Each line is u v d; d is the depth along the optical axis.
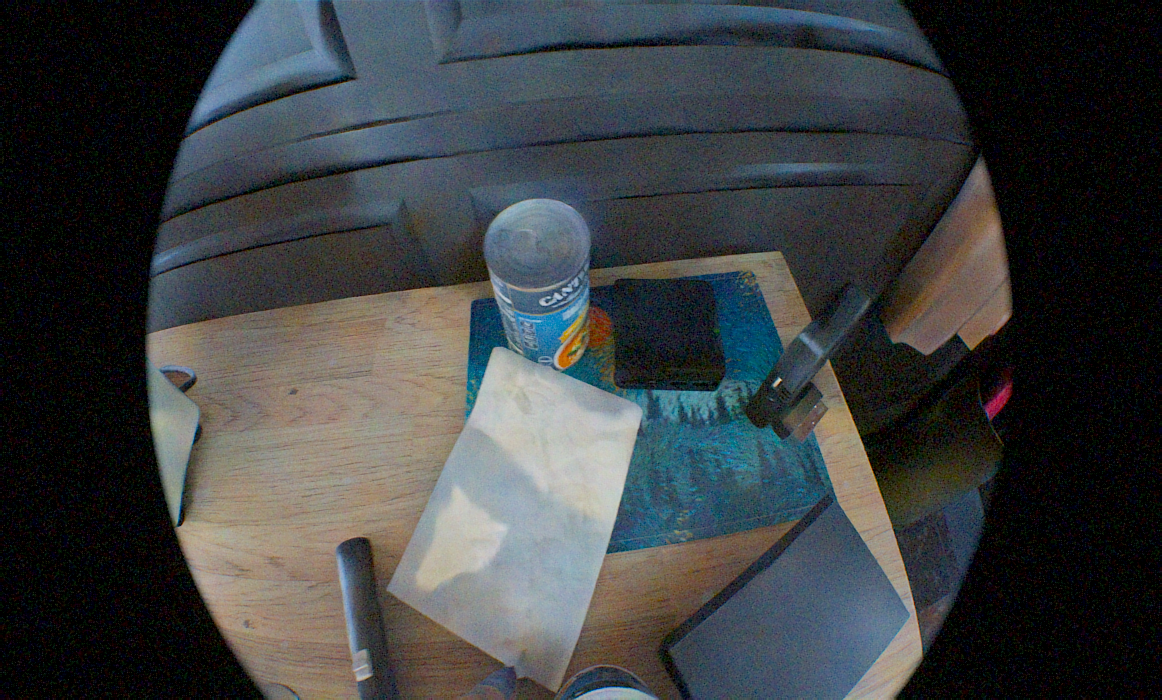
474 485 0.320
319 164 0.331
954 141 0.375
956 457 0.750
